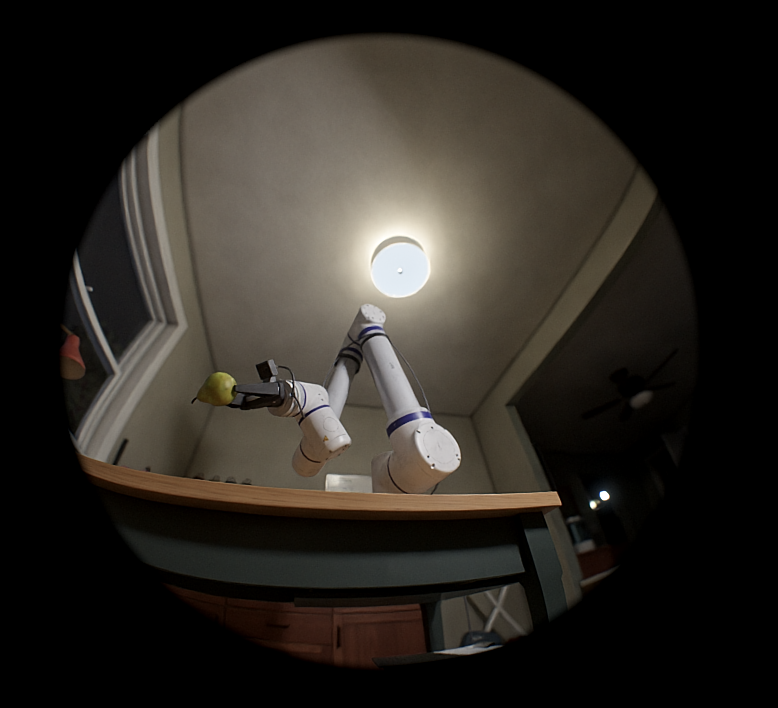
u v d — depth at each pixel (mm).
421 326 2379
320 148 1466
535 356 2446
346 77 1234
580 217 1783
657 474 3938
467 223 1805
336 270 1987
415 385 2911
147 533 357
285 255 1888
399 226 1800
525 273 2078
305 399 736
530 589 438
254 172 1520
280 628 1265
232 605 1285
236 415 2655
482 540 478
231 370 2614
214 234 1746
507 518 519
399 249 1706
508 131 1433
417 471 762
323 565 398
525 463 2357
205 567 352
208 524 397
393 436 850
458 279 2090
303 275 1998
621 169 1538
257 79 1191
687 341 2716
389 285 1872
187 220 1664
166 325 1772
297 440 2626
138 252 1397
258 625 1244
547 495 521
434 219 1779
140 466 1478
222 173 1503
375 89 1283
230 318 2210
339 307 2202
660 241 1886
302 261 1926
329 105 1322
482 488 2692
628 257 1708
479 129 1428
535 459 2360
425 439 786
